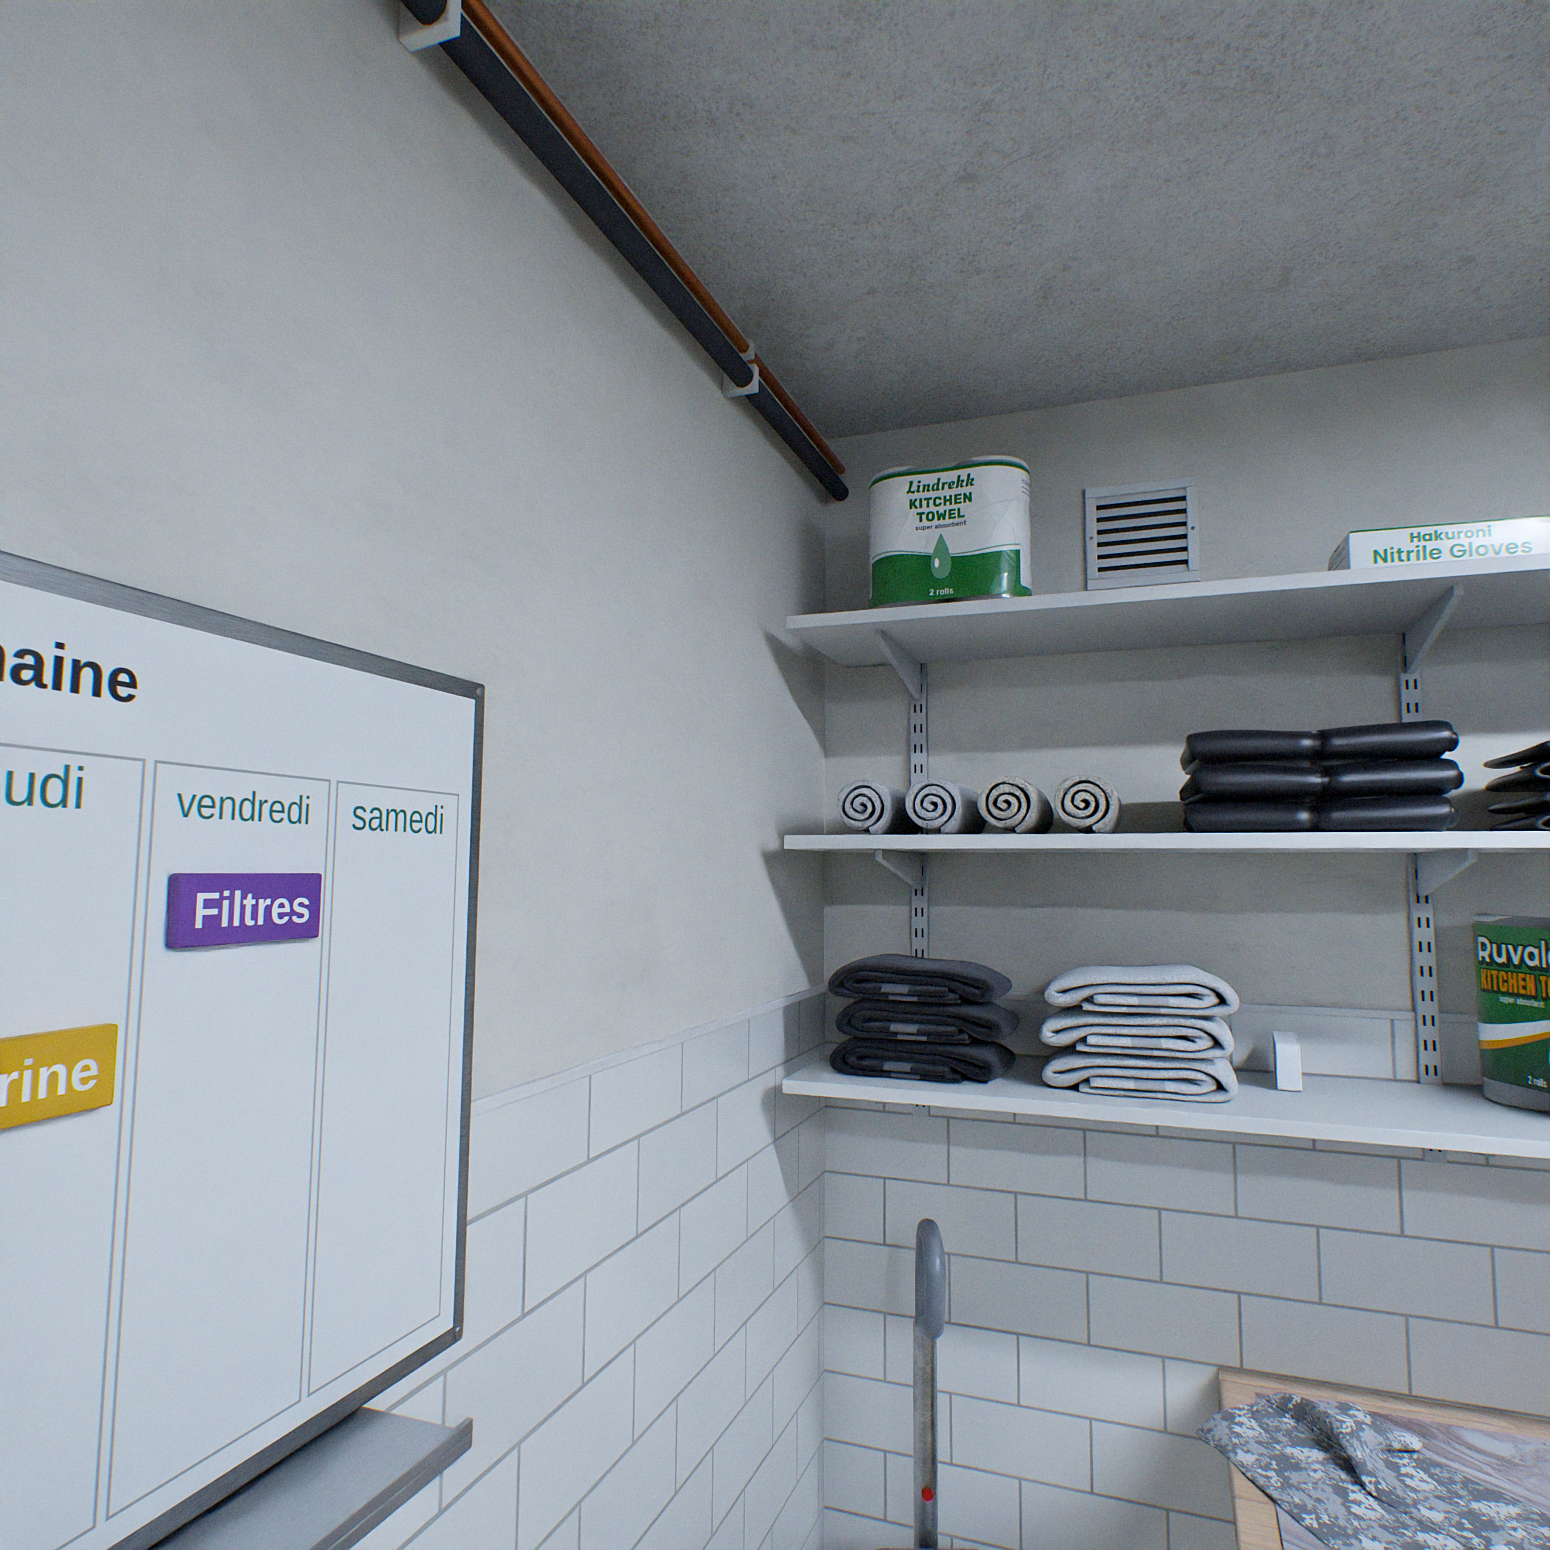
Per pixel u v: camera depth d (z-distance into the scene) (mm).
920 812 1341
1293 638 1440
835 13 873
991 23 882
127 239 552
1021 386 1542
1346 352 1435
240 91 624
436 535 785
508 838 862
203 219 597
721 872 1278
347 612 696
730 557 1332
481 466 840
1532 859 1339
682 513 1199
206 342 597
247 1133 595
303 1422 628
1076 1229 1486
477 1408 799
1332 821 1163
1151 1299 1444
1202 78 942
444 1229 754
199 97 597
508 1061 854
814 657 1651
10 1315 471
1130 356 1450
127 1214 525
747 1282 1315
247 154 628
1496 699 1369
